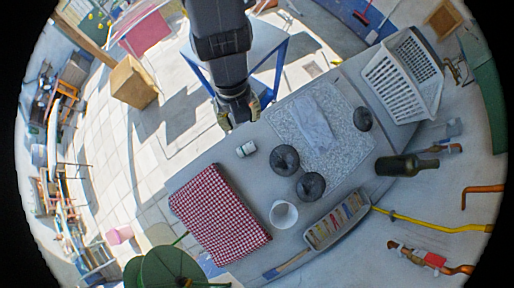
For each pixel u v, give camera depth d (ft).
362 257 0.971
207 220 1.412
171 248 1.463
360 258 0.978
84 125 4.700
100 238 3.784
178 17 5.489
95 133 4.610
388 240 0.902
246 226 1.403
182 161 4.428
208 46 0.342
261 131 1.668
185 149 4.482
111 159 4.427
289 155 1.516
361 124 1.556
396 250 0.725
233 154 1.634
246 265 1.441
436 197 0.721
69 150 4.485
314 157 1.611
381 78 1.488
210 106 4.676
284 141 1.638
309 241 1.438
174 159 4.437
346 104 1.701
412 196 1.067
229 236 1.387
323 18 5.352
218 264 1.258
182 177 1.597
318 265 1.278
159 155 4.455
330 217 1.495
